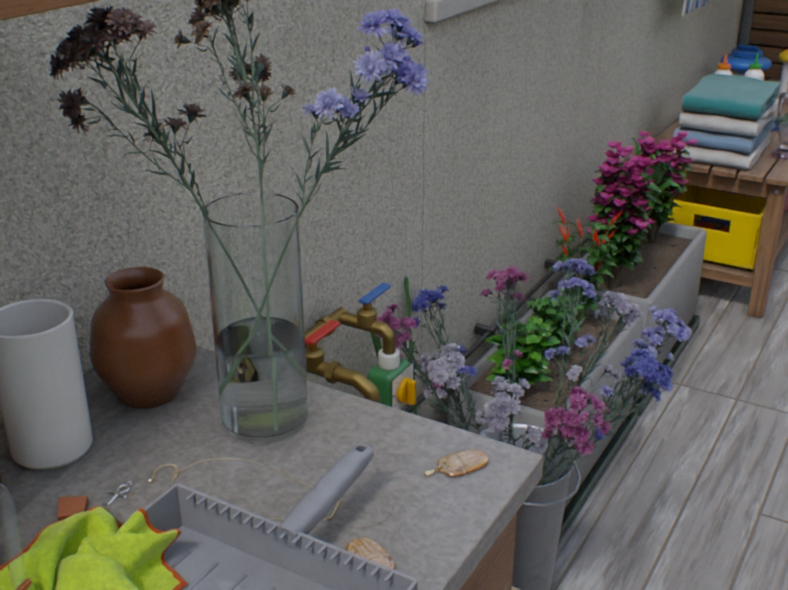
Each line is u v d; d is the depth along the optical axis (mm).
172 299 1053
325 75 1443
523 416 1962
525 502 1696
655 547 2061
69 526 832
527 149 2205
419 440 1016
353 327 1573
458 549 866
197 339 1316
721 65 3302
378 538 879
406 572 840
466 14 1797
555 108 2303
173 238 1229
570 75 2342
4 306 956
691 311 2853
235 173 1309
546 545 1782
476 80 1895
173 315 1037
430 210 1845
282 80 1355
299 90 1395
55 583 802
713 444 2396
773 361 2756
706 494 2221
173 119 875
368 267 1684
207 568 840
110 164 1109
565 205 2520
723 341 2860
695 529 2112
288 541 819
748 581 1970
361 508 917
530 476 970
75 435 969
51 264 1065
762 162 2910
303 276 1511
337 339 1645
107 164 1105
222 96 1252
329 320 1552
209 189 1269
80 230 1091
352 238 1615
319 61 1422
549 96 2252
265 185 1374
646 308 2393
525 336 2021
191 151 1223
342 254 1598
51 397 936
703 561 2022
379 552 854
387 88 1608
